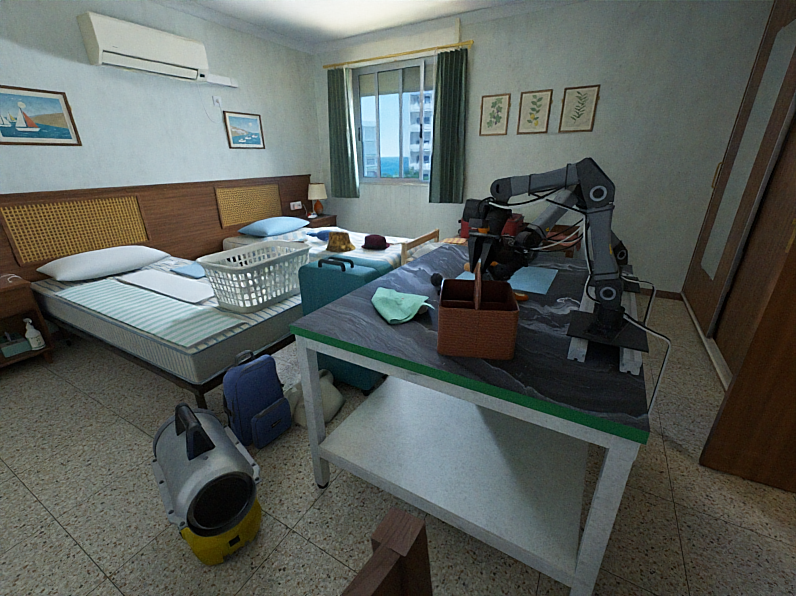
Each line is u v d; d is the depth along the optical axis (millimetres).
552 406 778
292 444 1644
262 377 1590
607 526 819
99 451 1623
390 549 285
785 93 1927
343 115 4125
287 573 1137
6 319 2356
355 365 1895
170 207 3116
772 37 2291
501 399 840
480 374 880
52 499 1398
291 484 1444
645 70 2804
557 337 1053
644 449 1594
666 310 2992
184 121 3113
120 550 1212
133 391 2037
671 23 2651
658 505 1341
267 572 1140
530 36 3098
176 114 3048
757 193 2011
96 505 1371
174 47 2777
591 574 886
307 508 1345
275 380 1663
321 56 4151
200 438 1122
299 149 4292
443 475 1196
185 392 2021
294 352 2419
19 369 2269
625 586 1093
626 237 3235
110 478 1485
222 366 1654
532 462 1243
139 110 2813
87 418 1830
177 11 2922
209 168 3377
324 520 1299
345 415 1823
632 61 2825
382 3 3014
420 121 3889
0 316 2068
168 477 1146
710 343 2292
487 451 1291
